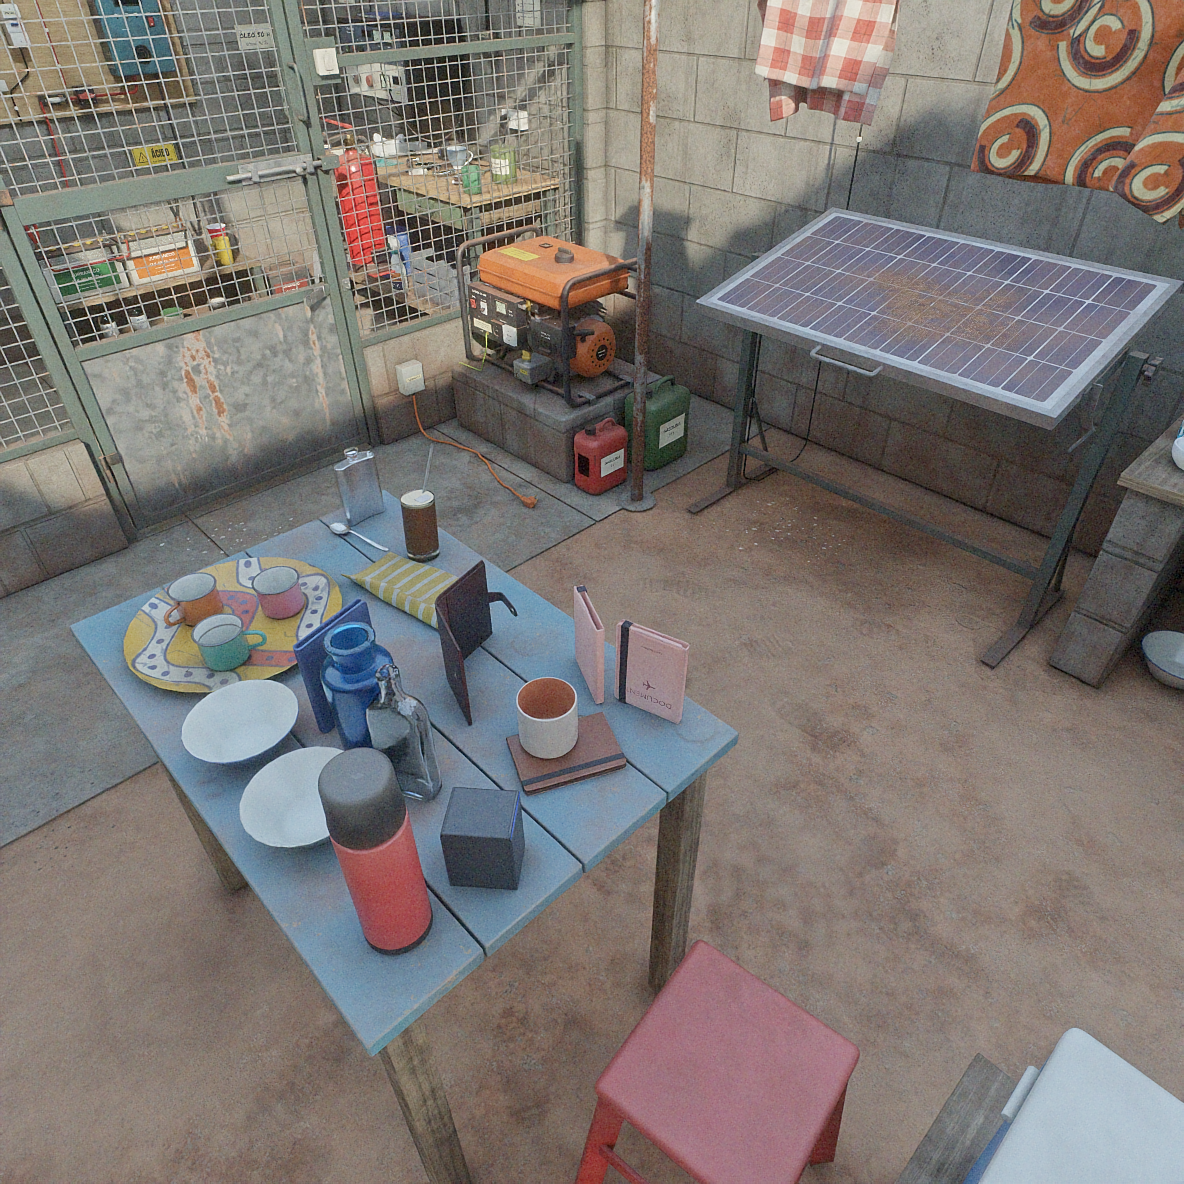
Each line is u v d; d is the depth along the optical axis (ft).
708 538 9.154
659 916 4.664
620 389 10.140
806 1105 3.403
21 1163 4.518
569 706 3.656
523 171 11.958
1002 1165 2.312
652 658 3.610
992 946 5.449
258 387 9.392
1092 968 5.329
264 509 9.630
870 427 10.093
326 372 9.901
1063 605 8.203
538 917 5.631
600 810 3.409
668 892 4.446
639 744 3.686
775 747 6.795
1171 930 5.528
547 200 11.667
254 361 9.223
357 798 2.409
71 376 7.985
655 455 10.077
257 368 9.283
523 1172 4.470
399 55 8.783
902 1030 5.035
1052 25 4.837
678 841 4.112
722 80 9.487
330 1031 5.053
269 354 9.308
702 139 10.019
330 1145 4.576
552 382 10.117
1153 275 6.811
